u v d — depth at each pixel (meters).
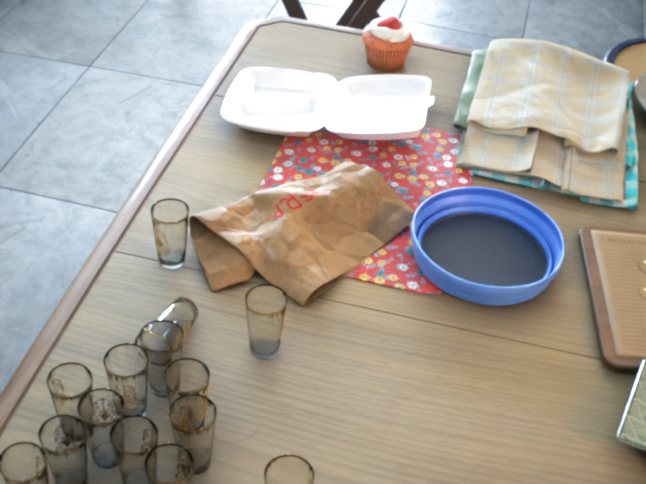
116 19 3.144
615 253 1.197
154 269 1.145
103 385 1.010
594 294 1.139
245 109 1.392
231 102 1.375
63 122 2.693
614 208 1.283
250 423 0.986
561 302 1.142
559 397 1.032
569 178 1.295
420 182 1.295
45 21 3.117
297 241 1.158
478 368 1.058
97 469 0.930
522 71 1.456
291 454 0.960
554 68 1.470
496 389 1.037
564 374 1.057
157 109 2.762
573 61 1.482
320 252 1.166
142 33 3.080
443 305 1.128
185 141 1.337
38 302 2.169
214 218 1.179
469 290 1.113
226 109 1.358
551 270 1.168
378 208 1.219
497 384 1.042
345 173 1.234
